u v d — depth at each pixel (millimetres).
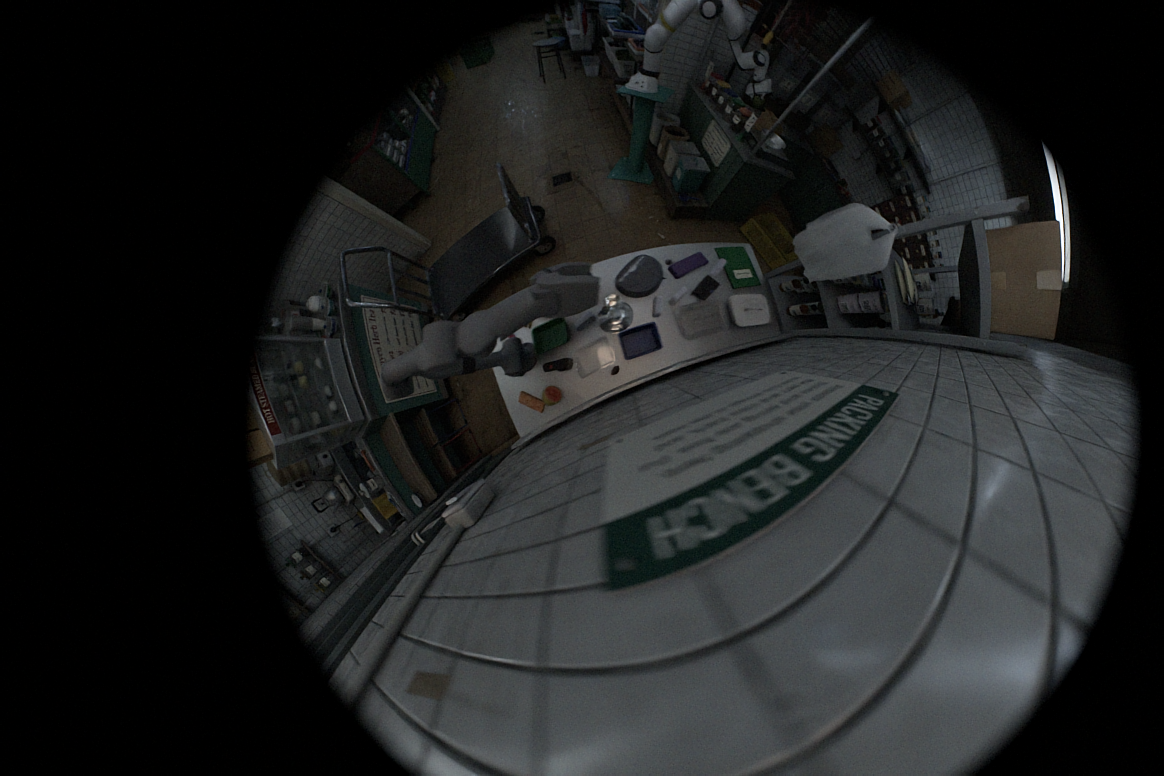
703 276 603
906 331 296
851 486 83
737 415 205
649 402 403
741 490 110
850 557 51
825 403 166
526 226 460
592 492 161
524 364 454
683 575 74
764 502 96
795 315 873
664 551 85
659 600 63
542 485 203
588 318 475
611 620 53
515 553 94
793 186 865
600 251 993
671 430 222
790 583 55
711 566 76
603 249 994
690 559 78
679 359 682
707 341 693
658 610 58
